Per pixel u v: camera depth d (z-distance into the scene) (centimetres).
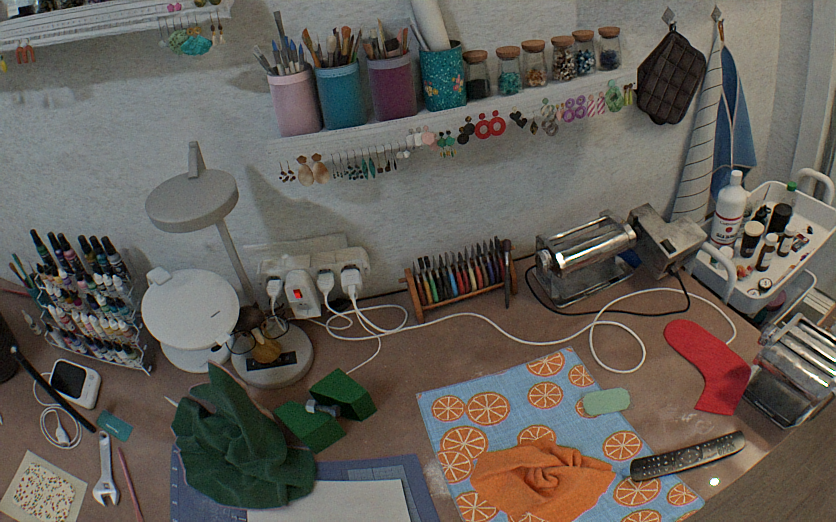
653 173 96.6
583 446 35.7
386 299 75.3
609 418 40.2
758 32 103.9
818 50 92.8
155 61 61.8
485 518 23.4
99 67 58.5
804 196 82.1
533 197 86.3
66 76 56.2
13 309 37.1
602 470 29.5
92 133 58.5
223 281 55.3
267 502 21.3
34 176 53.7
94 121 58.6
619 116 90.5
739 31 100.8
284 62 60.0
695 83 93.4
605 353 54.6
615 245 70.7
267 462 29.2
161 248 63.9
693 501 15.2
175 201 45.7
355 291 64.2
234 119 66.9
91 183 58.7
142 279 62.6
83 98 57.7
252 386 48.8
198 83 64.5
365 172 64.4
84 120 57.9
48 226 54.7
